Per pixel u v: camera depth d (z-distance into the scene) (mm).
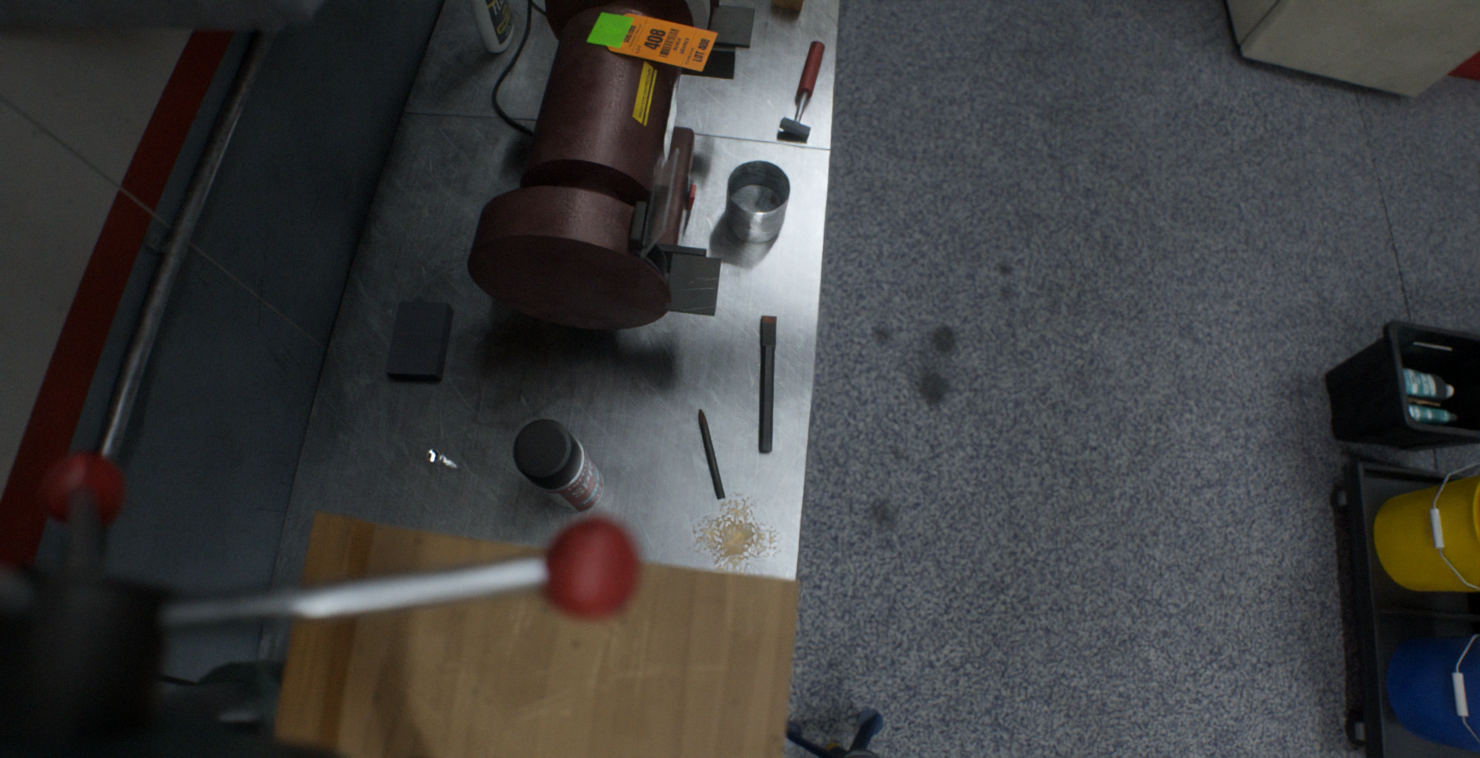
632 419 902
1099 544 1685
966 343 1815
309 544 397
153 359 603
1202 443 1767
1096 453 1748
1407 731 1473
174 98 577
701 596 426
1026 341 1824
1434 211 2027
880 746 1544
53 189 472
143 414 597
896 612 1627
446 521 858
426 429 889
